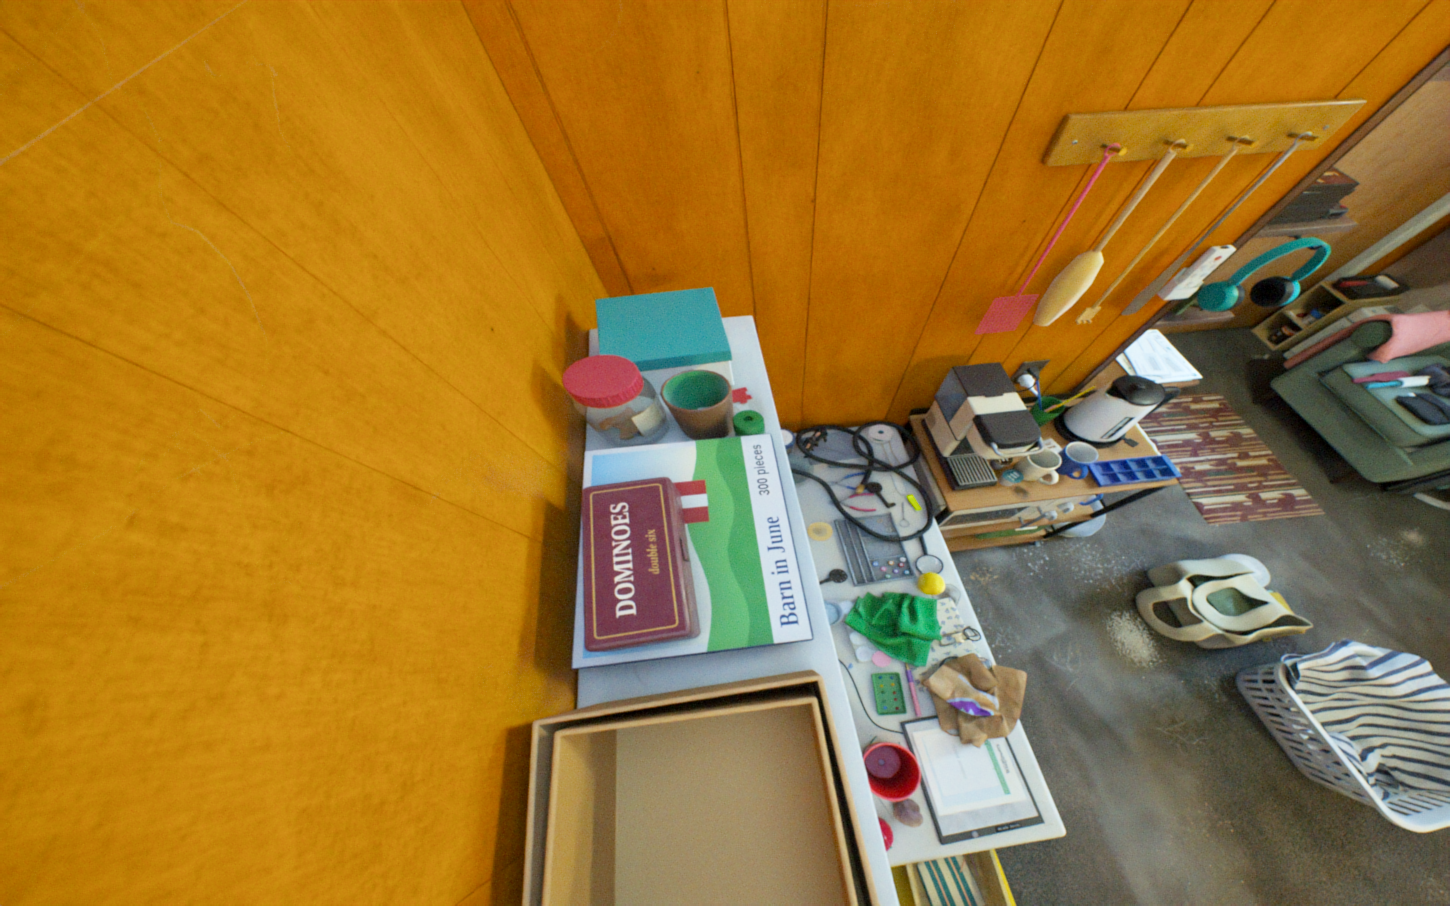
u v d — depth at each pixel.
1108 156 0.644
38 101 0.136
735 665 0.407
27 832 0.110
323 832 0.175
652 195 0.644
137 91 0.162
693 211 0.675
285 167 0.214
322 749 0.180
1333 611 1.802
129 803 0.127
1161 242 0.858
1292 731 1.484
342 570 0.203
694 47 0.495
